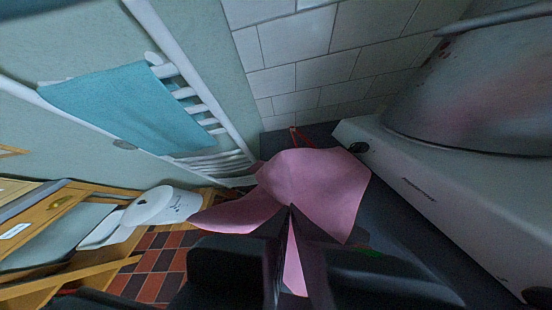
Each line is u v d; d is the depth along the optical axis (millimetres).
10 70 220
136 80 184
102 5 165
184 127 278
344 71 260
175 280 692
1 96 259
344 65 250
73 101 204
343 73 264
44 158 472
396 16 192
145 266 777
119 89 190
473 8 98
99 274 705
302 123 396
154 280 710
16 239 478
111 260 755
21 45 193
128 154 491
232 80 265
